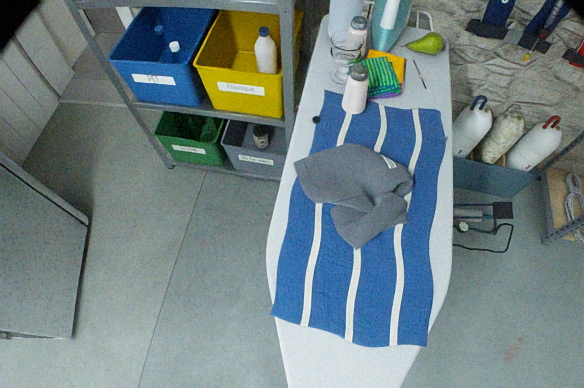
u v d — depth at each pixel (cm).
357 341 55.6
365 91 67.2
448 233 63.2
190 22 121.1
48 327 119.7
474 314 144.7
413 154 69.5
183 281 148.1
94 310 142.4
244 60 129.5
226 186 165.7
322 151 68.5
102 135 176.8
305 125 71.8
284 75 97.3
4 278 98.6
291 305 57.7
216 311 143.6
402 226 63.5
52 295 123.9
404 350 55.4
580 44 91.8
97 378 132.0
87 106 184.8
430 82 77.5
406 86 76.7
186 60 100.5
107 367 133.8
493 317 144.3
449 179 67.6
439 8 101.6
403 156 69.2
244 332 140.6
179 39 129.4
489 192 165.2
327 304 57.9
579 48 92.7
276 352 137.9
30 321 109.8
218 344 138.7
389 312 57.5
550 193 156.8
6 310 98.2
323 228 63.0
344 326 56.5
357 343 55.5
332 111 73.0
